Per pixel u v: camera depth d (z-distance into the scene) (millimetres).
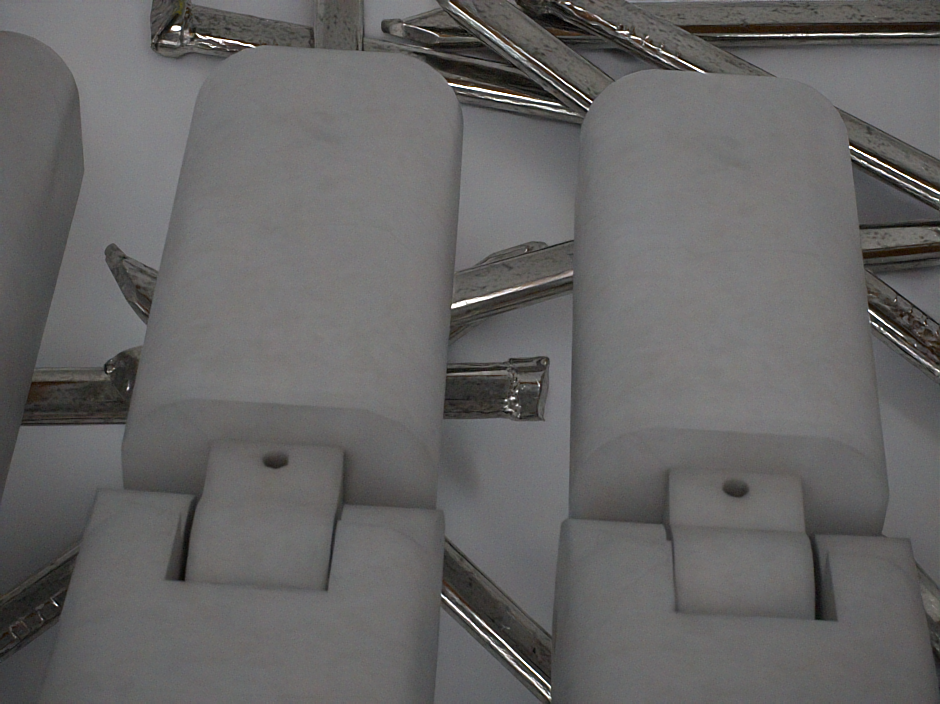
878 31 176
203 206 123
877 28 176
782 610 106
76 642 98
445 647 155
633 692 97
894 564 106
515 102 170
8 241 122
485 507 159
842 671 99
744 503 112
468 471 160
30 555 155
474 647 155
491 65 171
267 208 123
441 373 119
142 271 155
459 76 170
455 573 152
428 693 100
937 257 169
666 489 115
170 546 104
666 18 174
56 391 148
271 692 96
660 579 103
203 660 97
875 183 173
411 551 105
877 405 118
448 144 130
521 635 151
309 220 122
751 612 106
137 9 172
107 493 110
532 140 171
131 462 115
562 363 164
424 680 100
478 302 153
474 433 162
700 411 113
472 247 167
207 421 113
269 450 114
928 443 165
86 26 171
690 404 113
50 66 133
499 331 165
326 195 124
